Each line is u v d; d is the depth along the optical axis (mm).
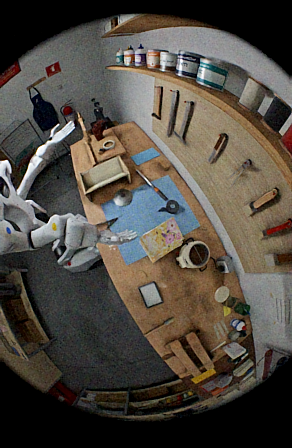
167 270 694
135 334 1231
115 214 795
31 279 1391
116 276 681
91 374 832
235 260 662
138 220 783
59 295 1362
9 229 280
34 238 450
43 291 1352
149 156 940
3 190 314
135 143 997
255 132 137
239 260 622
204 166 594
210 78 164
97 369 912
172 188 854
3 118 576
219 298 541
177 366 444
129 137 1026
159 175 888
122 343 1169
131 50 245
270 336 269
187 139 599
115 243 495
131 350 1126
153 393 539
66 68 620
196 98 365
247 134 276
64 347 1026
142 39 209
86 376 784
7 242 251
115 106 1393
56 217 386
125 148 977
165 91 482
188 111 439
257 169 311
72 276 1471
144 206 812
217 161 491
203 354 408
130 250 728
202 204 819
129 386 752
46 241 451
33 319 981
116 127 1088
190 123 505
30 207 554
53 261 1520
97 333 1208
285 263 265
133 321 1301
